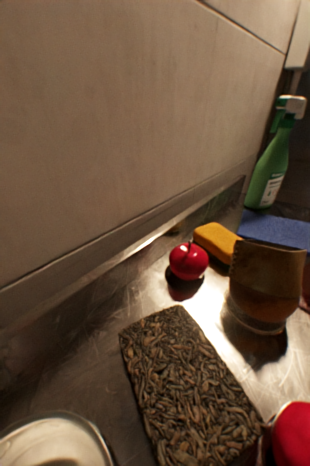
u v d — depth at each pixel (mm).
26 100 192
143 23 254
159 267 370
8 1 155
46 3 176
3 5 154
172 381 202
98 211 305
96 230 316
